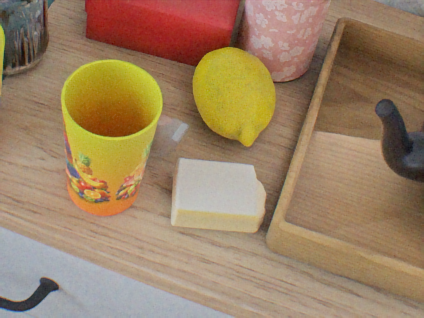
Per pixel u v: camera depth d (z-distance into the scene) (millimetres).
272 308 733
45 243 773
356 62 933
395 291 747
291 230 739
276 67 890
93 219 774
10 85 865
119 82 753
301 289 749
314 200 807
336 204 807
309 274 760
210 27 862
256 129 815
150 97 738
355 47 938
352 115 882
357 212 803
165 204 793
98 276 807
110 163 709
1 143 817
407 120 886
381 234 789
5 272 871
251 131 811
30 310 914
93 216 776
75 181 752
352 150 852
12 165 802
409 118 888
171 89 886
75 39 917
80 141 698
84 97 754
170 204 794
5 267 863
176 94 883
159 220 781
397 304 747
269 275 755
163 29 880
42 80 874
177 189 771
